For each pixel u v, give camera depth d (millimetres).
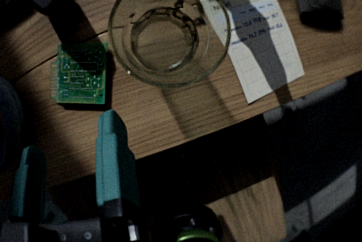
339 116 1344
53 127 243
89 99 232
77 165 259
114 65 233
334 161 1455
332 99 1296
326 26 243
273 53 246
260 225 535
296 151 1362
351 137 1424
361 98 1339
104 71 226
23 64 217
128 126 253
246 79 251
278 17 234
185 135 263
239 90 255
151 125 255
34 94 229
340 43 252
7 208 1258
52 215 1265
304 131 1329
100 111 245
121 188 111
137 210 117
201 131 263
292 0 229
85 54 218
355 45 255
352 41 253
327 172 1473
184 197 477
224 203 495
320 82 265
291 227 1548
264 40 240
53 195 446
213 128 264
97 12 214
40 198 148
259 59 246
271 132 1297
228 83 252
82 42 225
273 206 521
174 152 446
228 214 507
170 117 255
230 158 464
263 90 257
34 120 237
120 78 238
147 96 246
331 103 1303
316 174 1455
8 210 1263
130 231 109
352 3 233
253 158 471
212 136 446
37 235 76
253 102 261
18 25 202
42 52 217
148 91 245
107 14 217
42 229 82
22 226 73
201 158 456
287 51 247
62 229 91
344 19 241
